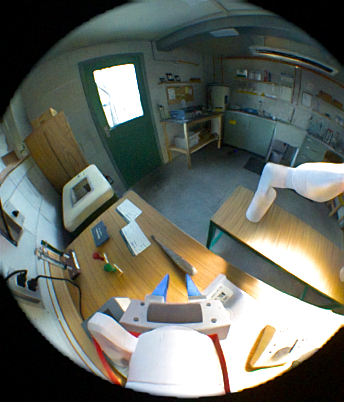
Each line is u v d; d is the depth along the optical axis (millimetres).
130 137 1507
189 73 1539
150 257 330
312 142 1222
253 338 131
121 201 501
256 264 968
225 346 128
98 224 404
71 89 534
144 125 1575
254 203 509
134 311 86
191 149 1979
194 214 1464
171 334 52
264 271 900
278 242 473
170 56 1082
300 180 204
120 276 279
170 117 1669
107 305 166
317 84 663
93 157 1200
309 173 172
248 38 544
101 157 1293
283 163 2121
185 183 1863
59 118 447
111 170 1501
